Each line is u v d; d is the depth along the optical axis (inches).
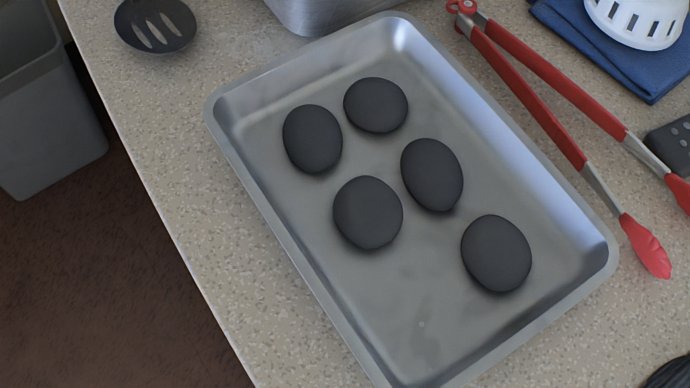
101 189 57.13
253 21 19.34
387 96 16.86
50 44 53.31
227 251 15.58
